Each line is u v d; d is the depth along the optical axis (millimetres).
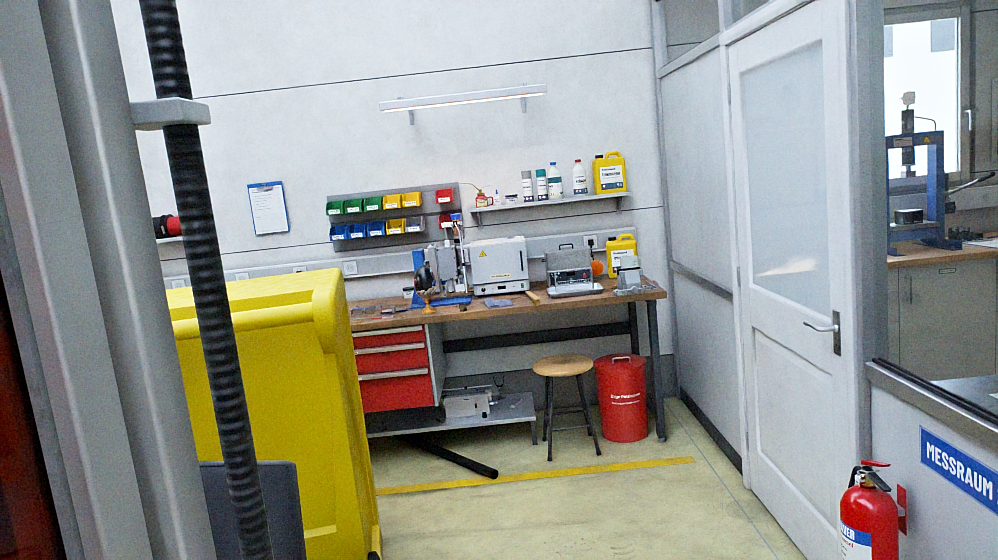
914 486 1847
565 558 2788
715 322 3507
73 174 374
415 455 3992
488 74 4154
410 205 4098
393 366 3693
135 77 4147
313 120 4193
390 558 2930
